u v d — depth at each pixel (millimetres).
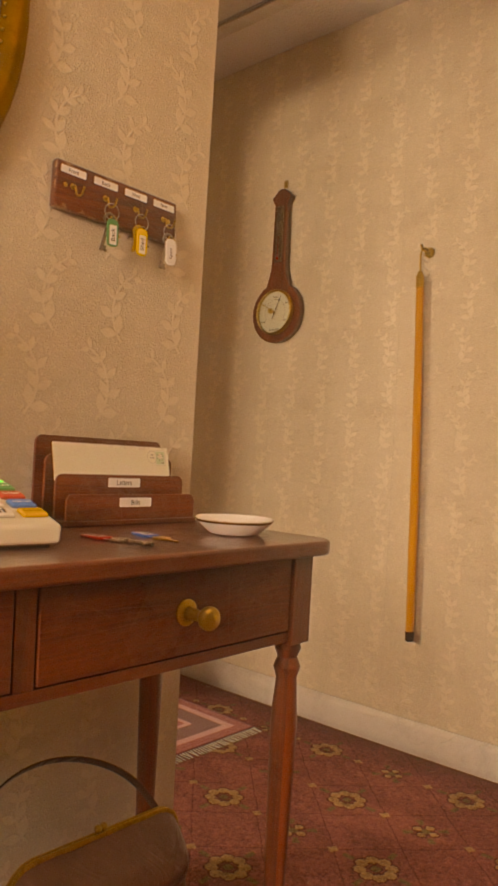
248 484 2689
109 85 1152
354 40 2459
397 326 2296
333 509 2428
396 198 2320
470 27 2166
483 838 1674
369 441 2346
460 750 2064
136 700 1236
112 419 1181
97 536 862
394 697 2236
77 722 1144
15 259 1039
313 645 2454
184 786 1880
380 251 2352
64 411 1111
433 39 2251
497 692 2017
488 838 1674
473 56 2156
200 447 2869
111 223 1118
